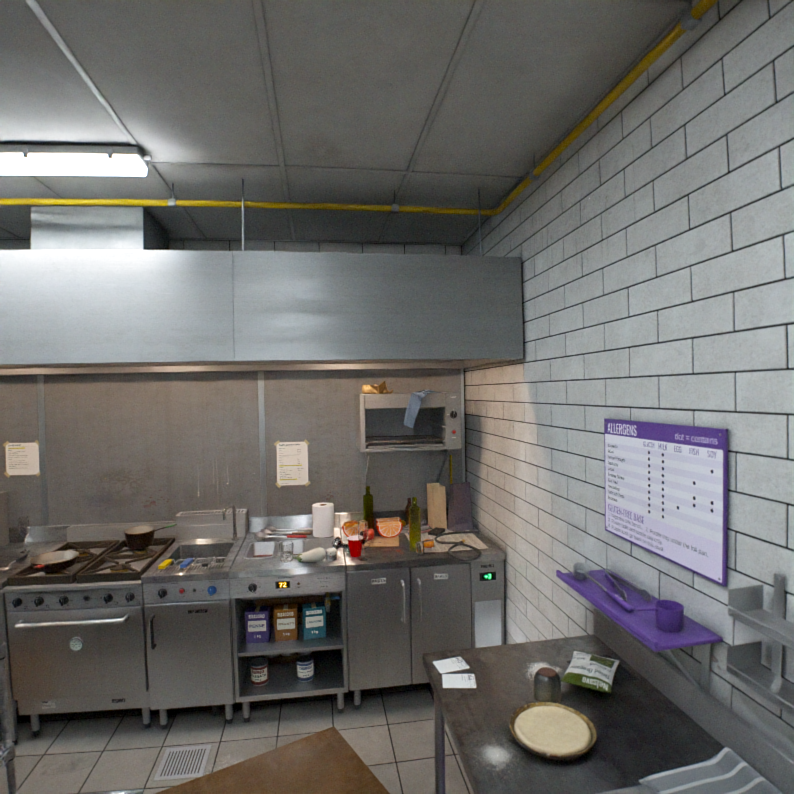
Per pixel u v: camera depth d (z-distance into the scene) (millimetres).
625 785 1138
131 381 3318
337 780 1759
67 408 3256
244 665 2934
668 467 1499
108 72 1580
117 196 2606
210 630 2661
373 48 1522
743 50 1183
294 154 2216
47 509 3238
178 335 2325
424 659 1755
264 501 3456
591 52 1546
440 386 3642
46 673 2529
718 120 1279
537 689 1485
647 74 1554
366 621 2786
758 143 1160
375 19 1396
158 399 3346
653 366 1584
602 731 1335
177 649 2635
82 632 2557
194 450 3384
